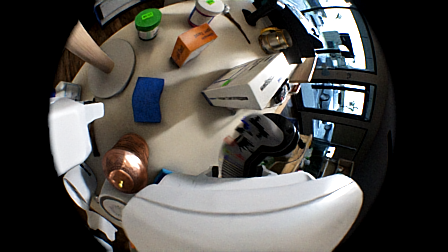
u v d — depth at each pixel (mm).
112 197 94
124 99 188
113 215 82
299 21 279
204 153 326
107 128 167
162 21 191
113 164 97
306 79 451
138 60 190
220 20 281
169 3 649
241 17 321
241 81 164
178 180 118
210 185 113
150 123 233
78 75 77
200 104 298
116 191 114
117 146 125
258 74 151
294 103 2562
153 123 238
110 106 168
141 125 221
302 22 285
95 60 70
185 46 155
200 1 151
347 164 790
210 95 263
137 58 187
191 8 220
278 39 318
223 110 340
